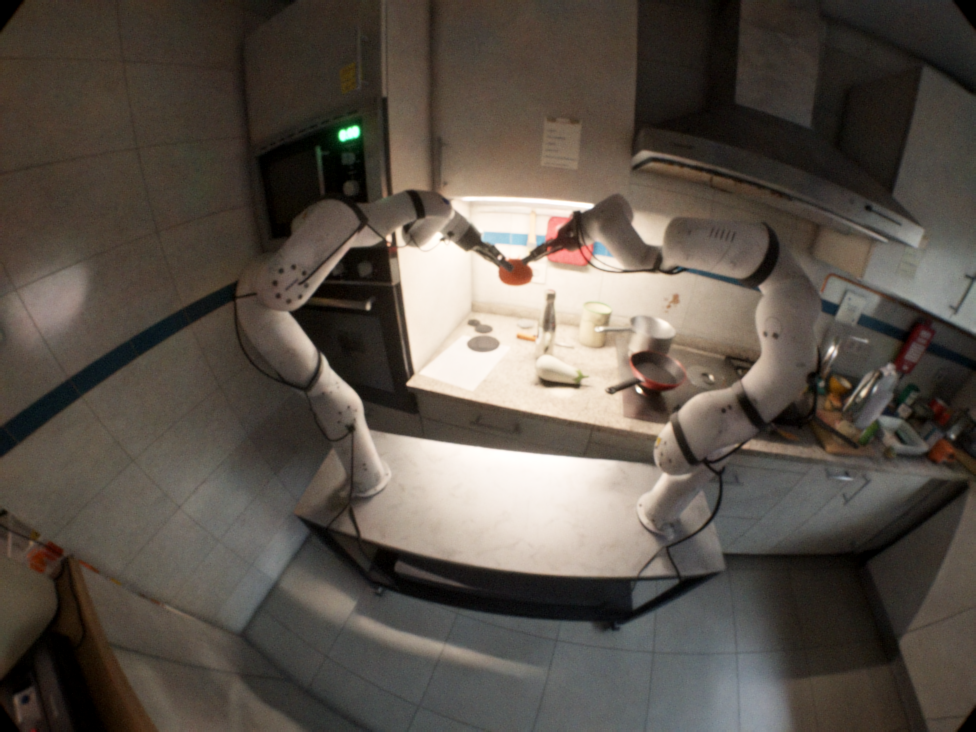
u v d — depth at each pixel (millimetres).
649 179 880
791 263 297
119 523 414
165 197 469
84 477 336
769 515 829
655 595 1035
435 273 1001
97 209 303
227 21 357
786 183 404
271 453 1057
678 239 379
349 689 703
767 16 281
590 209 574
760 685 546
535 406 868
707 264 355
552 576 541
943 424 468
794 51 304
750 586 941
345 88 507
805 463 658
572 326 1301
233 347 835
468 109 677
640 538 583
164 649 309
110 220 344
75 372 325
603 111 584
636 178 895
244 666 536
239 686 413
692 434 395
